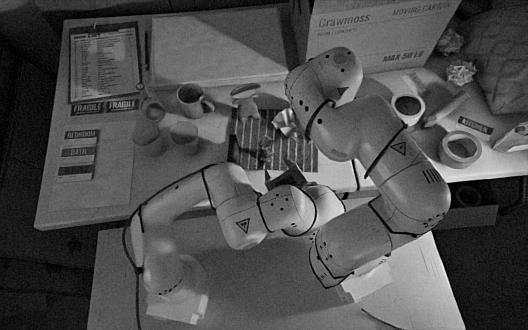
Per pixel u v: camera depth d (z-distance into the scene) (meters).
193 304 0.908
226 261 1.021
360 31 1.119
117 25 1.415
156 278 0.737
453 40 1.287
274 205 0.680
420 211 0.505
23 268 1.375
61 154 1.200
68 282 1.555
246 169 1.168
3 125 1.414
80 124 1.245
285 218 0.677
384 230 0.567
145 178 1.161
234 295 0.985
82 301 1.718
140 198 1.134
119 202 1.129
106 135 1.226
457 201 1.835
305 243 1.038
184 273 0.802
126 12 1.508
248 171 1.165
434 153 1.181
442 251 1.780
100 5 1.473
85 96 1.286
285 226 0.690
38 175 1.458
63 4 1.458
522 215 1.850
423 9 1.080
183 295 0.880
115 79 1.315
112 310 0.978
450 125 1.222
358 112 0.551
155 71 1.299
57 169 1.178
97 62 1.347
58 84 1.314
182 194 0.761
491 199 1.788
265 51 1.331
